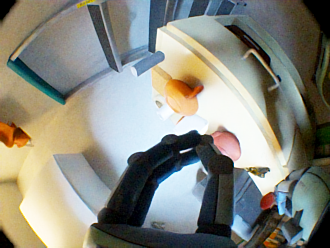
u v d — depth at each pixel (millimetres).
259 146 199
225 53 183
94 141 541
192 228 485
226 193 54
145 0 341
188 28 189
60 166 300
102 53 495
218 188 58
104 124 564
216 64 185
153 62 257
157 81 348
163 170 103
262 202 221
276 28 289
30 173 425
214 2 491
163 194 521
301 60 259
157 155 91
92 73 558
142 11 403
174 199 520
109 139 552
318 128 292
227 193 54
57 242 186
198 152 102
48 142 500
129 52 533
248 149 240
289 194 51
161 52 259
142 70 254
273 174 189
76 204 270
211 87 224
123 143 555
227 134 252
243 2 314
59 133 523
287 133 166
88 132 546
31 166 439
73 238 222
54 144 505
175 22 190
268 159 188
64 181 282
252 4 288
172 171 106
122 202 57
